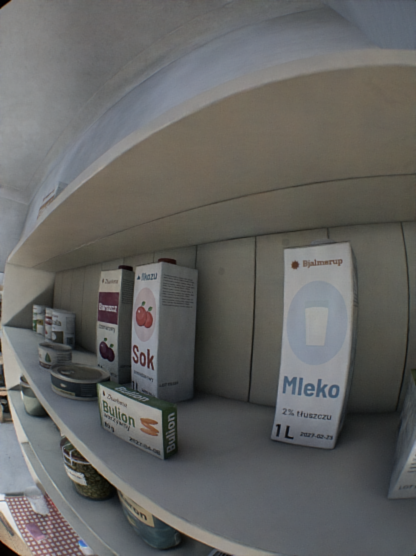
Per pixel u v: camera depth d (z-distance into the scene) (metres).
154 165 0.194
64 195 0.249
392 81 0.069
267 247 0.369
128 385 0.373
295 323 0.219
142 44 0.722
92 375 0.308
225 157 0.182
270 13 0.493
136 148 0.167
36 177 1.874
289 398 0.207
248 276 0.380
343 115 0.113
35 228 0.342
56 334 0.547
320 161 0.171
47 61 0.620
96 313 0.623
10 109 0.857
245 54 0.525
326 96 0.101
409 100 0.076
